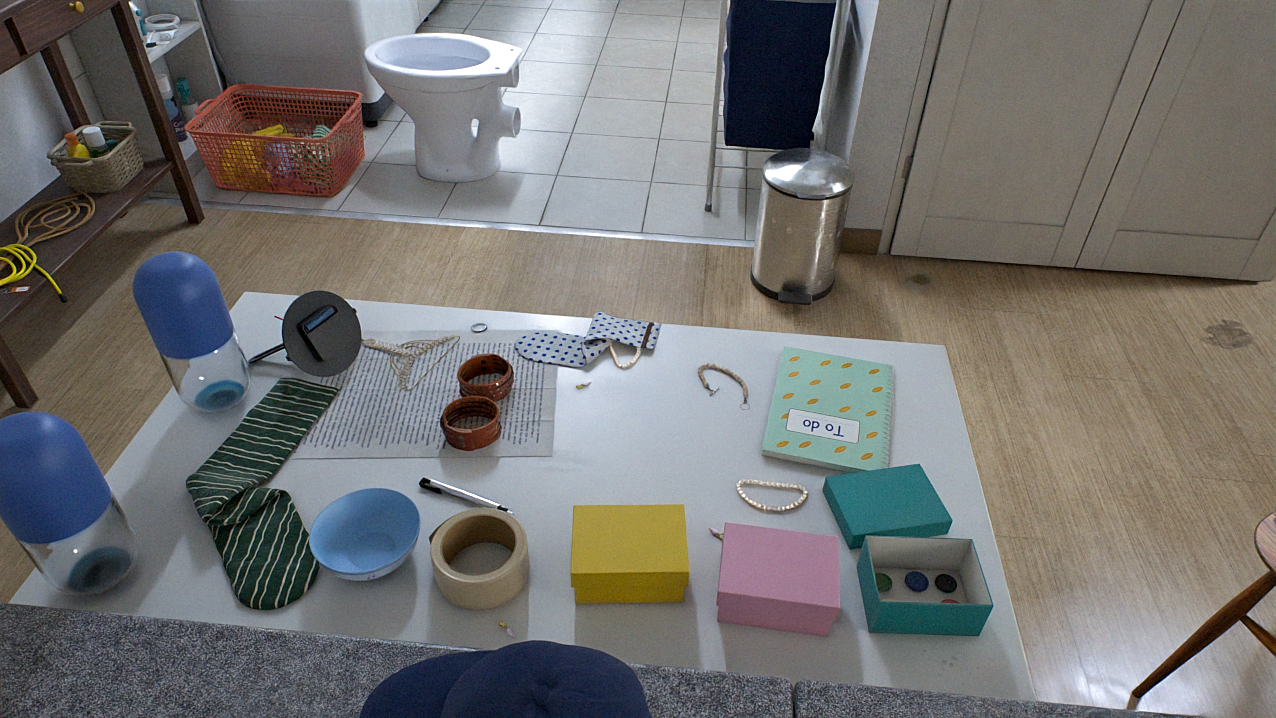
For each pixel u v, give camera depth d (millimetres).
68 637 767
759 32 2535
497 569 855
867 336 2410
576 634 851
